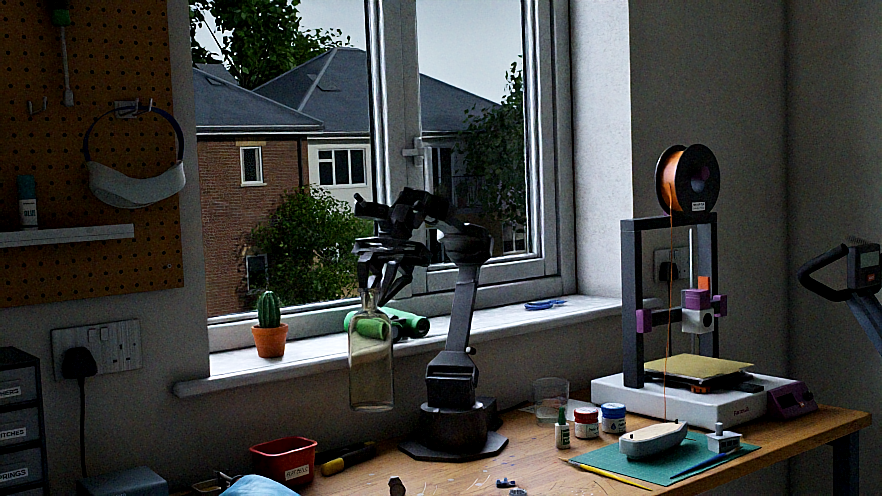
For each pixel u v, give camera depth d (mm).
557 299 2535
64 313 1565
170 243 1650
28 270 1504
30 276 1507
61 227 1533
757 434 1892
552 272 2582
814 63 2798
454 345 1912
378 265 1667
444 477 1703
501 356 2183
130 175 1601
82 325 1584
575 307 2384
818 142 2808
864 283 2344
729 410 1913
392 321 2002
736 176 2729
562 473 1700
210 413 1735
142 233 1618
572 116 2587
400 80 2223
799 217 2875
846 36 2716
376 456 1843
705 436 1884
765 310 2850
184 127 1682
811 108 2817
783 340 2918
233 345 1982
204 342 1722
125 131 1592
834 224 2790
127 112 1549
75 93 1539
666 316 2064
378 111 2208
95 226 1470
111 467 1625
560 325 2253
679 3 2535
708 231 2197
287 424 1837
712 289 2203
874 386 2736
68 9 1497
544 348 2269
